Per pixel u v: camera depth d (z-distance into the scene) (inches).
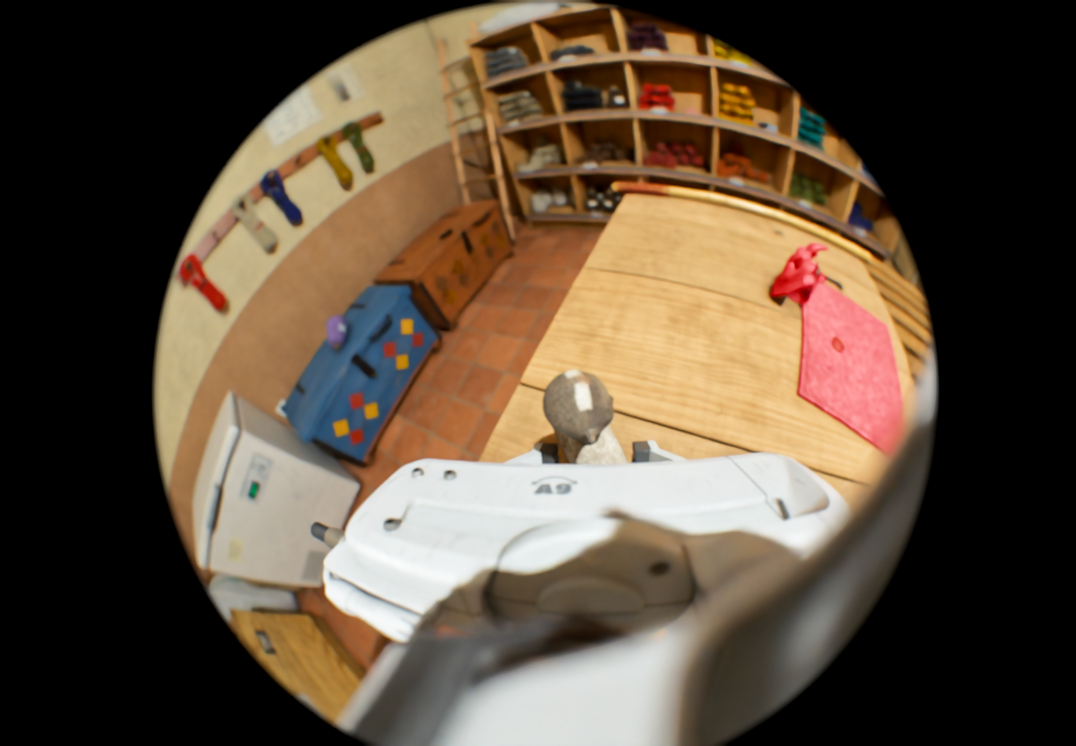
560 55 28.23
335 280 49.04
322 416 36.93
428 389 56.48
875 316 8.07
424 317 53.93
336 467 45.51
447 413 52.04
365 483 48.30
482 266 65.46
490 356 56.81
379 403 48.89
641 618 2.44
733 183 40.27
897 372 6.04
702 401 9.24
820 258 11.41
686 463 4.23
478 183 77.94
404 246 63.84
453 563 2.52
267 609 24.45
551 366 11.58
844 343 8.13
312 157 27.86
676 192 17.33
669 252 13.94
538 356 12.01
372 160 40.21
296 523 31.95
